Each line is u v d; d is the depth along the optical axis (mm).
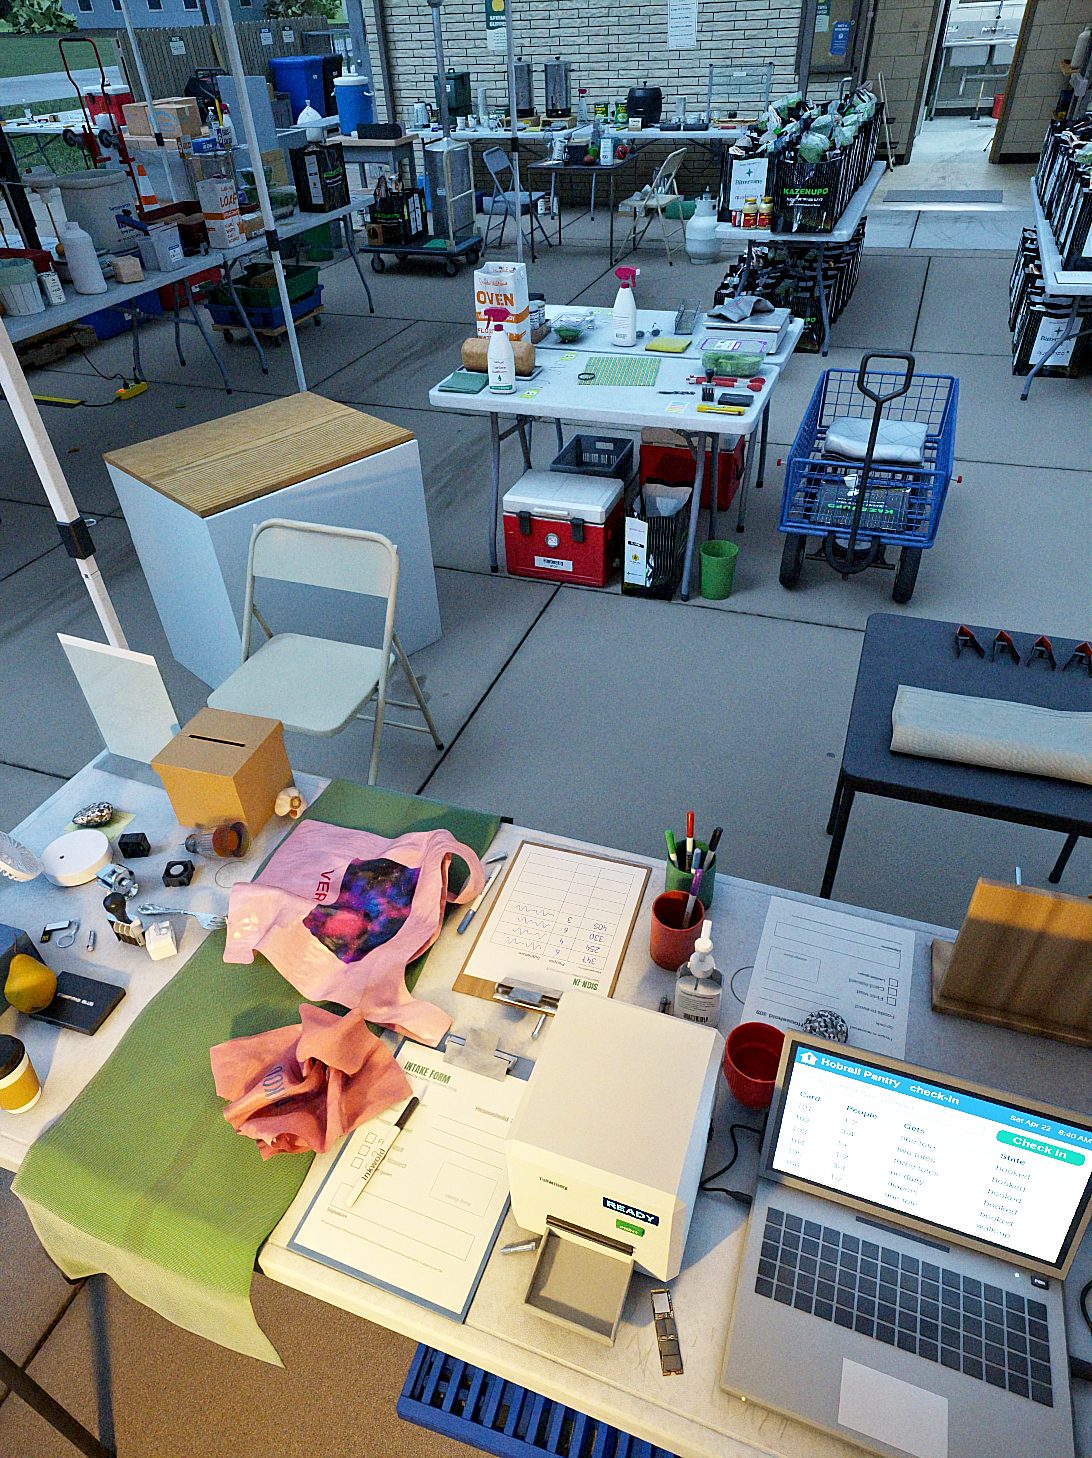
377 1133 1190
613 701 3114
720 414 3114
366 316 6966
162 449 2937
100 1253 1207
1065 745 1733
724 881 1501
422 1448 1547
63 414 5511
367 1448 1550
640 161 9642
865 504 3453
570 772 2839
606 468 4592
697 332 3841
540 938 1421
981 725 1812
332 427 3038
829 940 1402
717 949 1397
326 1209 1119
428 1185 1136
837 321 6374
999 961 1224
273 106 14690
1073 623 3368
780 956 1382
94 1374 1651
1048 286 4635
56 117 11147
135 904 1514
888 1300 1010
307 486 2764
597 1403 963
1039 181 6344
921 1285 1020
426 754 2934
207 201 5323
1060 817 1632
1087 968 1183
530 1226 1076
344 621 3088
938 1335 985
